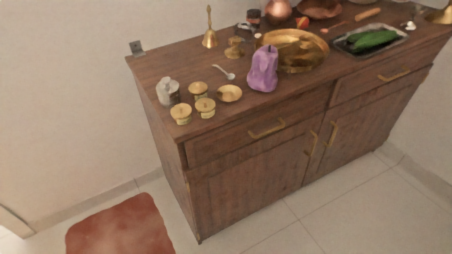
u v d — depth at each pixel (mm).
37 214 1293
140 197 1455
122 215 1393
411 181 1483
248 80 844
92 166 1263
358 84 999
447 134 1292
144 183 1493
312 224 1338
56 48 889
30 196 1210
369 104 1140
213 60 959
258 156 986
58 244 1313
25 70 891
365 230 1315
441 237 1299
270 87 827
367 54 952
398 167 1541
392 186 1465
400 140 1497
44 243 1320
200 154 820
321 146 1194
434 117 1307
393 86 1148
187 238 1308
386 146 1573
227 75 887
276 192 1268
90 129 1134
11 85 901
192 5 1006
